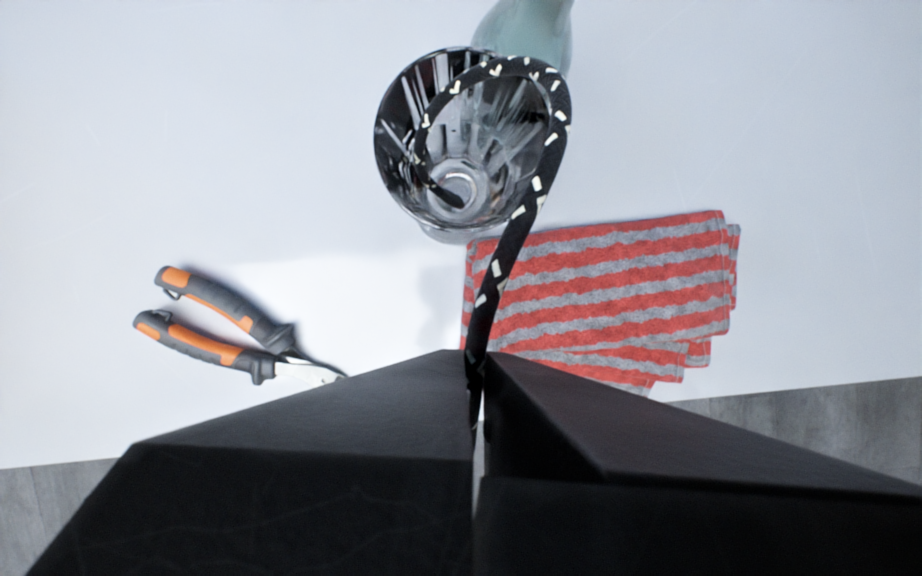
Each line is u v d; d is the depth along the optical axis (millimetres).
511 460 50
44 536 359
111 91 316
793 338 350
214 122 320
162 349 340
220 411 348
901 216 339
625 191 332
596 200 333
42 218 326
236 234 331
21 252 329
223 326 339
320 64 317
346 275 336
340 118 322
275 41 314
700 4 317
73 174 323
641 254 312
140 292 335
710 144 329
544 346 312
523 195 101
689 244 320
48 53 312
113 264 332
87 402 345
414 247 335
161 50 313
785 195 335
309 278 336
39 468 351
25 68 313
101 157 322
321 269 335
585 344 313
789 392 356
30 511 356
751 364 352
